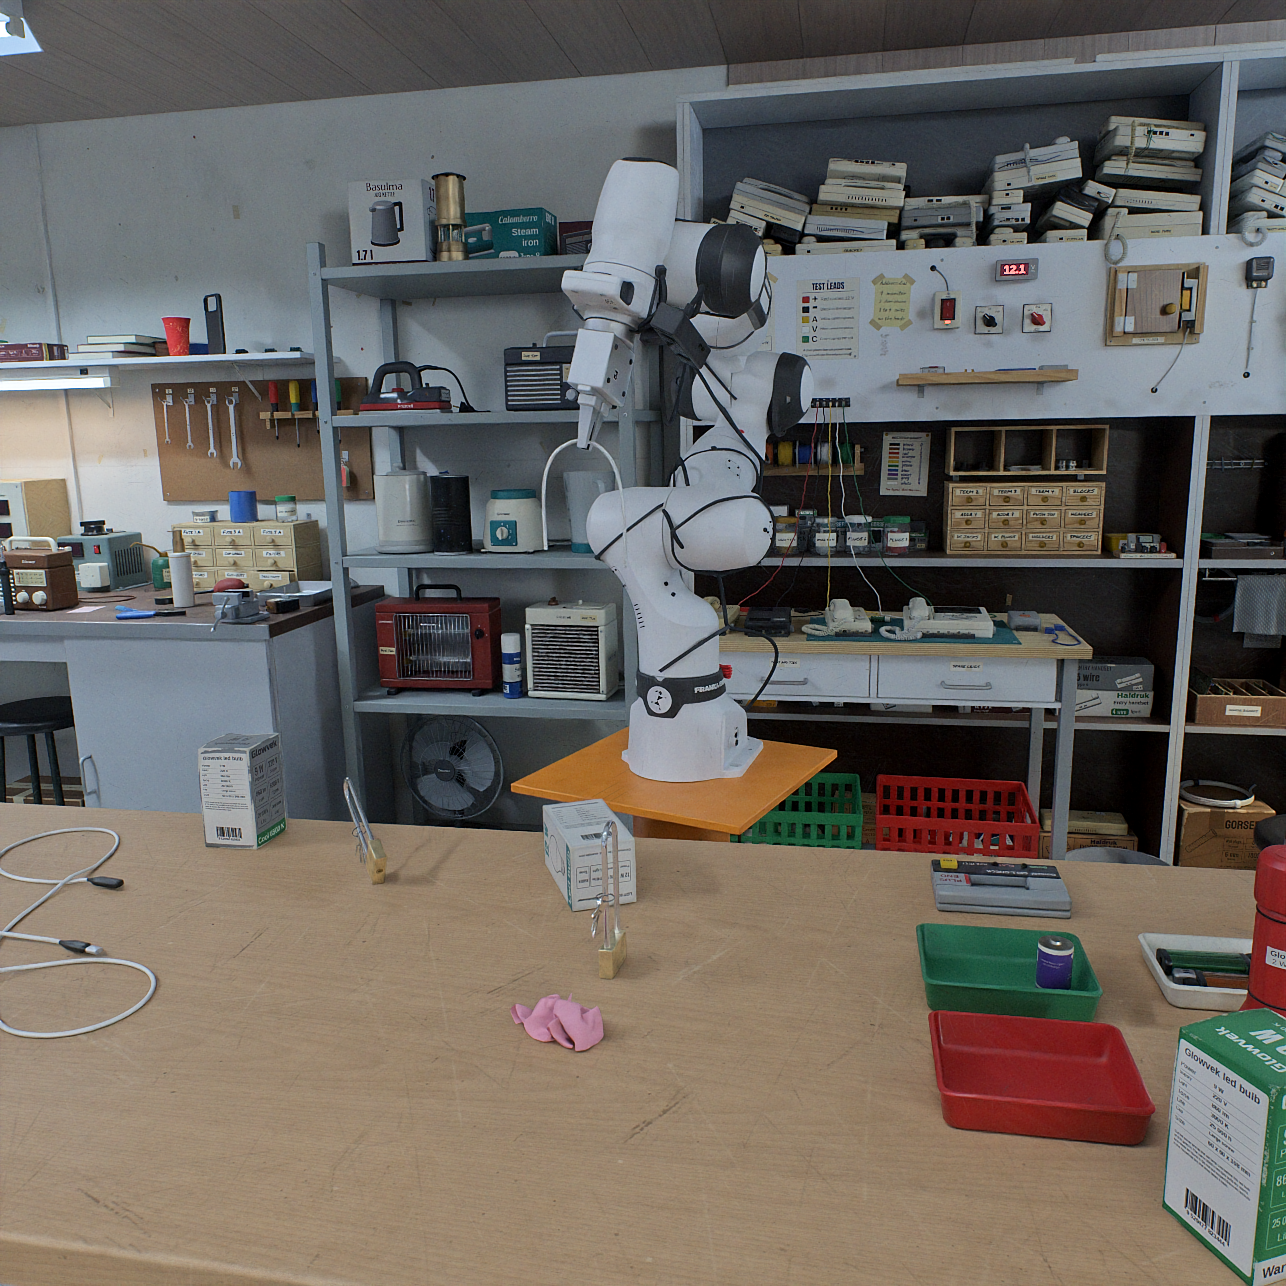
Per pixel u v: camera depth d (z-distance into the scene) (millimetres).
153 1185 643
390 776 3302
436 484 2685
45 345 3100
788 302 2611
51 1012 841
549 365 2596
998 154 2672
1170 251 2432
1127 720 2688
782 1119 694
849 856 1116
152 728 2698
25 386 3104
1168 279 2410
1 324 3301
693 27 2499
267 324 3138
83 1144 682
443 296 2973
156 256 3161
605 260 1120
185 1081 747
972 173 2692
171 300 3180
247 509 3129
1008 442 2803
